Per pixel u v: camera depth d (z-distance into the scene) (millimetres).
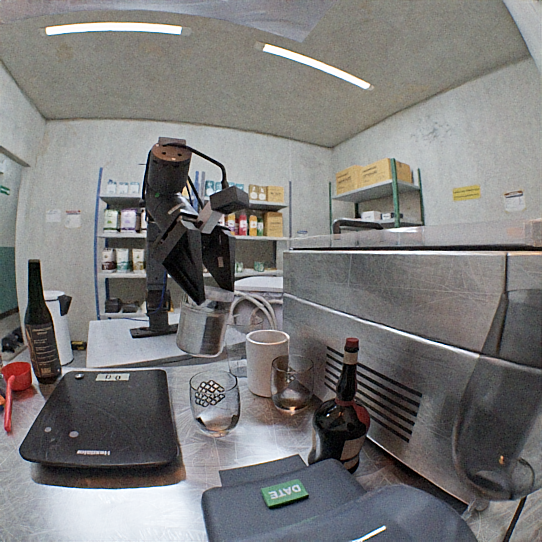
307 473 138
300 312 396
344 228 2727
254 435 268
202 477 186
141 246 2468
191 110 2397
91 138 2184
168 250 294
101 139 2236
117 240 2358
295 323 411
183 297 318
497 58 1034
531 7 152
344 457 185
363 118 2525
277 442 254
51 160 1989
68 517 81
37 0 63
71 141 2080
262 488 121
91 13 842
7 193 2414
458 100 1573
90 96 1770
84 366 1716
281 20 144
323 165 3420
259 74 1841
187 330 301
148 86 1846
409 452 172
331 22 1192
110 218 2008
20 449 116
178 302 2627
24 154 1619
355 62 1594
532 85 894
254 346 366
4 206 2372
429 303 185
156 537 98
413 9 917
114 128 2292
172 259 310
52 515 74
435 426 155
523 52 827
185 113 2447
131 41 1228
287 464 171
